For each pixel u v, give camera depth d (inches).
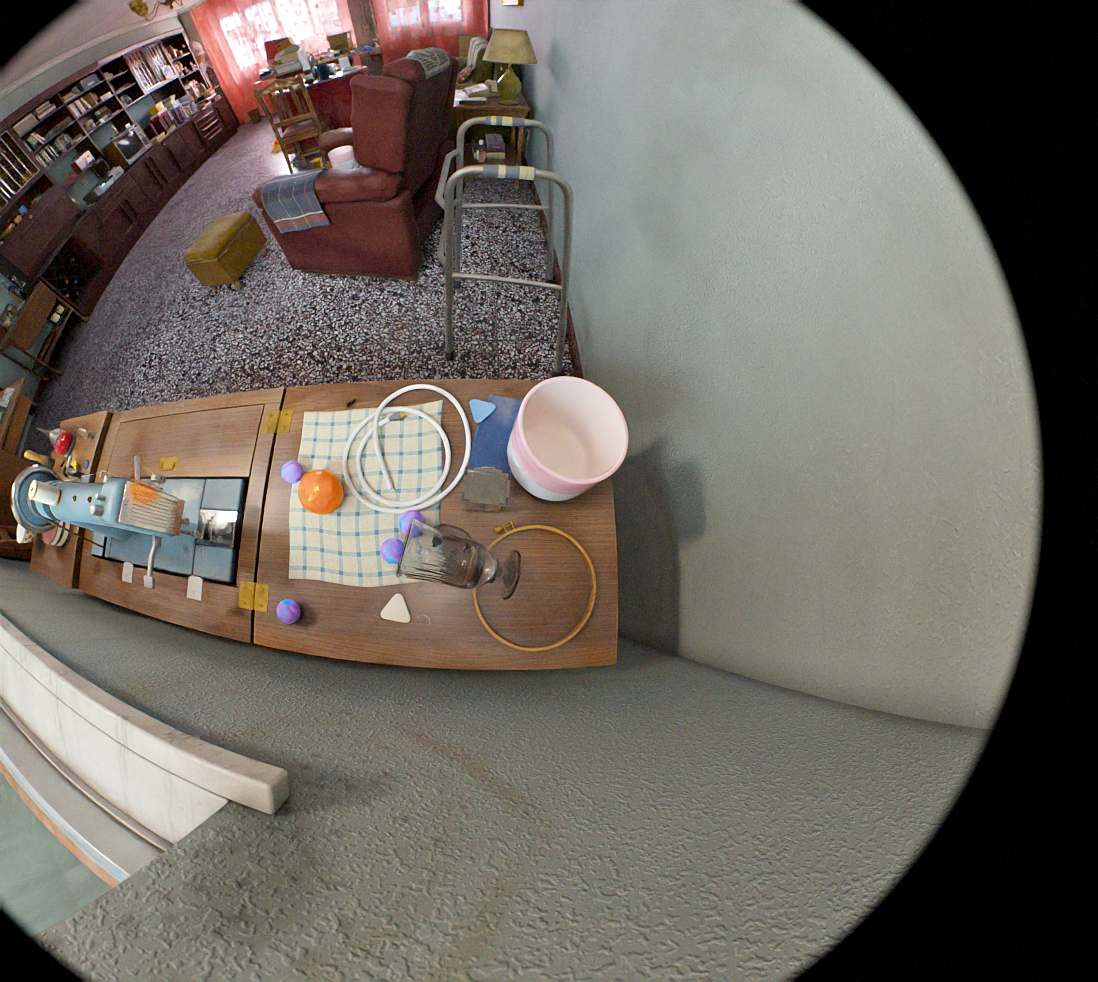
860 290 6.41
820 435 10.71
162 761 6.54
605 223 33.90
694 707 12.56
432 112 35.92
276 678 18.19
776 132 6.67
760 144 8.28
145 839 5.35
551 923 3.08
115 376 66.78
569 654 16.60
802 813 3.22
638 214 25.62
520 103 47.99
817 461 11.02
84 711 6.98
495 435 20.14
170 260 79.33
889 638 5.53
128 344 69.65
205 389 60.42
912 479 5.32
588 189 36.43
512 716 14.98
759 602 14.83
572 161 39.46
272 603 18.61
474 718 14.87
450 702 17.14
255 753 9.31
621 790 7.54
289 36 71.28
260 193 43.56
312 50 87.29
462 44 78.87
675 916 2.32
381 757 10.63
